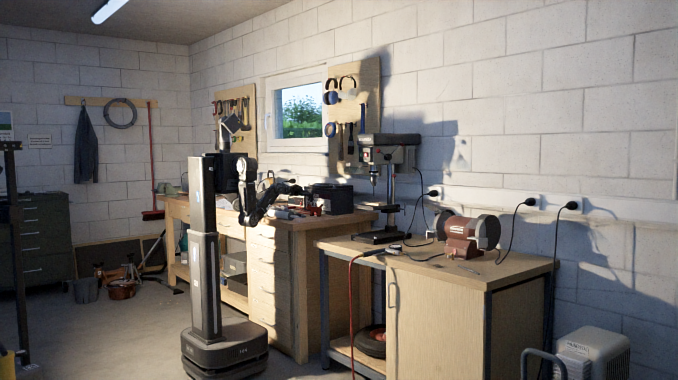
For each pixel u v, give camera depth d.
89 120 4.983
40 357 3.229
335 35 3.558
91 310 4.150
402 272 2.376
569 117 2.273
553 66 2.315
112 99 5.081
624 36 2.067
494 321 2.121
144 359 3.175
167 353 3.262
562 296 2.361
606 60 2.129
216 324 2.808
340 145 3.470
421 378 2.328
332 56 3.602
